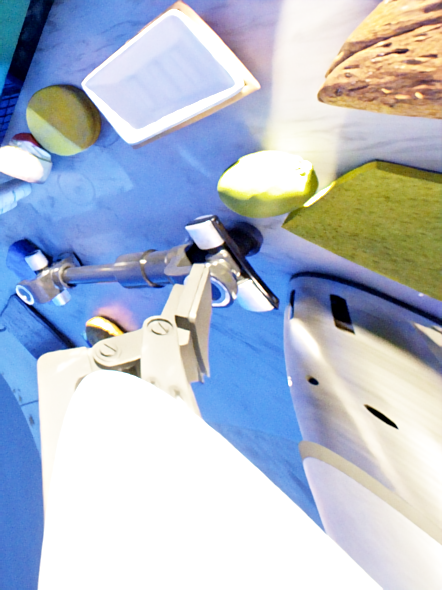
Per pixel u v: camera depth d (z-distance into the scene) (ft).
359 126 0.716
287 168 0.706
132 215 1.270
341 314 0.819
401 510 0.576
